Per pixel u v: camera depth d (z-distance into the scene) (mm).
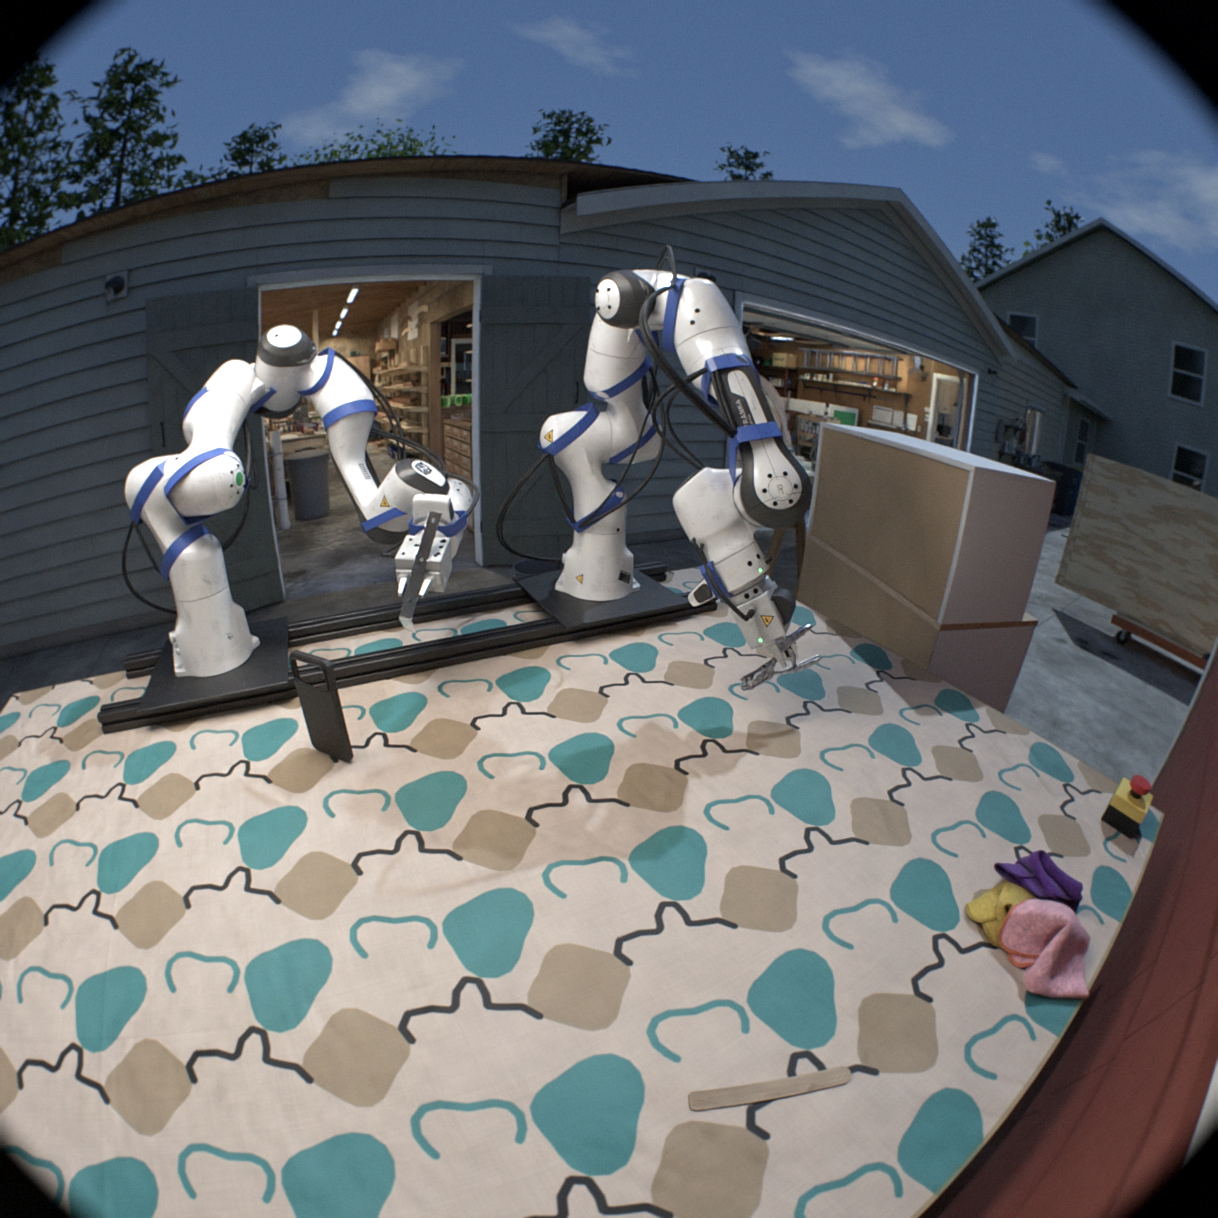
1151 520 2963
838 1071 353
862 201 4332
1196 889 374
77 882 434
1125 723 2205
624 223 3488
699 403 679
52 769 596
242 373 840
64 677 2275
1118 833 557
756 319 6678
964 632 1141
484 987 449
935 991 414
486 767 761
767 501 703
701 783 744
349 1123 295
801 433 9496
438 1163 278
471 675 987
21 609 2359
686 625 1207
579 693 949
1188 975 255
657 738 839
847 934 501
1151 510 2953
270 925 471
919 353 5657
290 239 2520
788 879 581
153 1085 261
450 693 930
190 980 380
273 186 2308
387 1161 270
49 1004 278
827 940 497
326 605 3356
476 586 3709
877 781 735
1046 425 8383
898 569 1293
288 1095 304
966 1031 361
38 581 2392
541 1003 437
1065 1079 347
